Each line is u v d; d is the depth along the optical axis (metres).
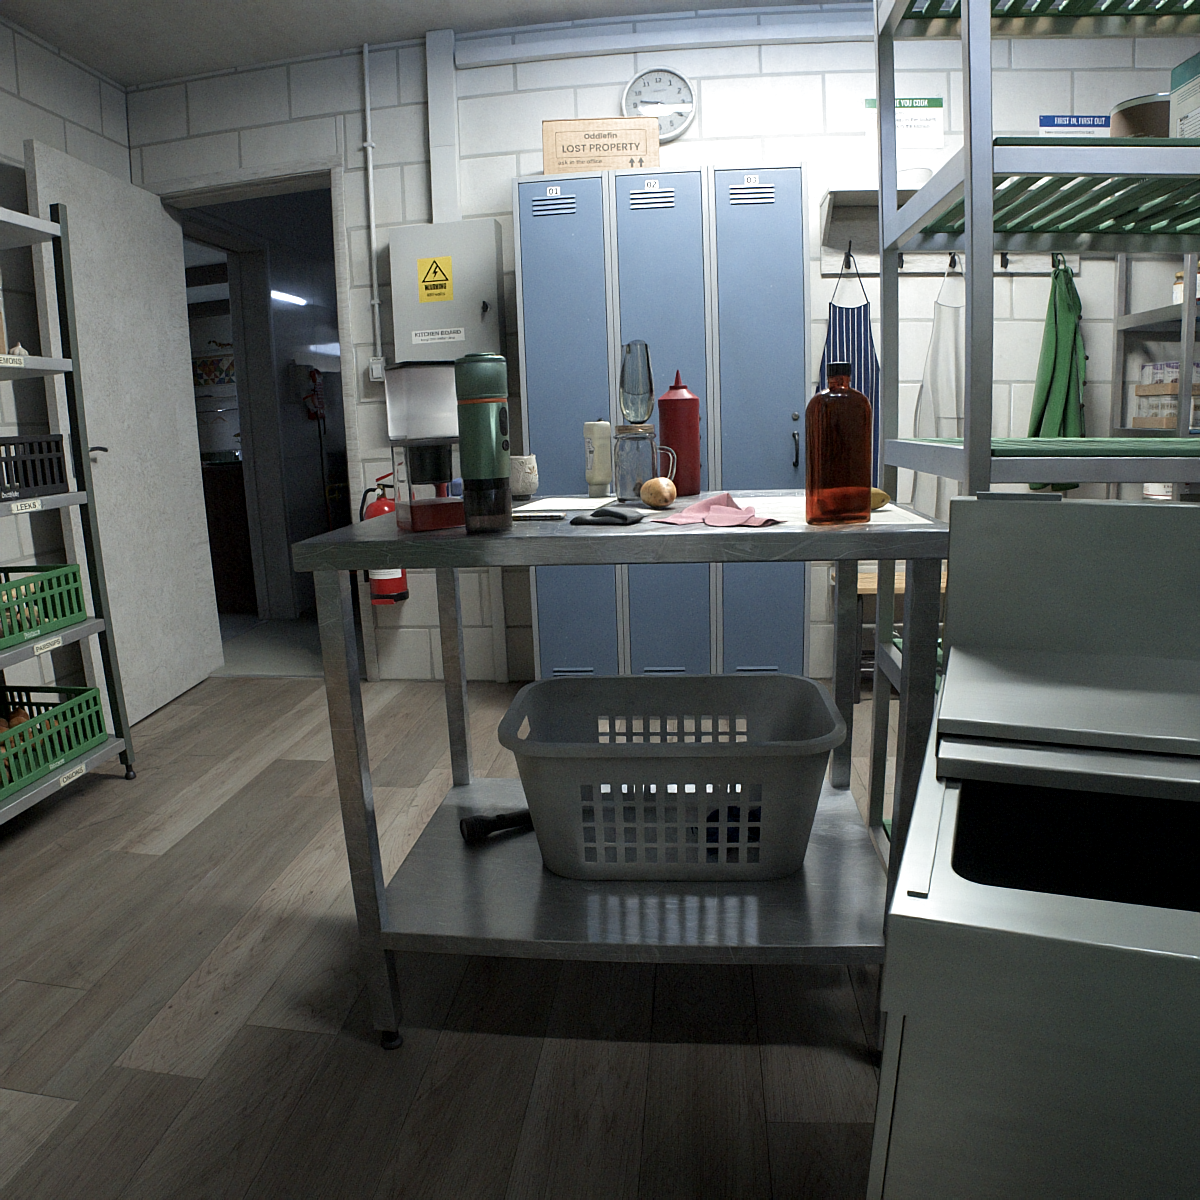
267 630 4.511
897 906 0.450
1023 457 1.079
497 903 1.384
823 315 3.018
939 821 0.539
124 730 2.490
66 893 1.846
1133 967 0.392
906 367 3.023
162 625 3.247
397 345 3.092
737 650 2.849
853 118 2.853
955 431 2.971
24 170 2.604
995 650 0.816
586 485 2.787
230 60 2.983
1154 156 0.977
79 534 2.715
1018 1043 0.430
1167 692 0.665
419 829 2.180
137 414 3.075
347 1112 1.217
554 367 2.717
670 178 2.549
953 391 2.940
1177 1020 0.387
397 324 3.075
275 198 4.437
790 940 1.245
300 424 4.829
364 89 2.992
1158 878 0.779
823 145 2.887
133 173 3.174
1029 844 0.829
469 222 2.968
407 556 1.147
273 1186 1.074
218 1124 1.183
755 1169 1.094
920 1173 0.471
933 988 0.441
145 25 2.635
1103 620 0.779
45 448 2.209
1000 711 0.647
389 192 3.091
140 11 2.539
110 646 2.434
